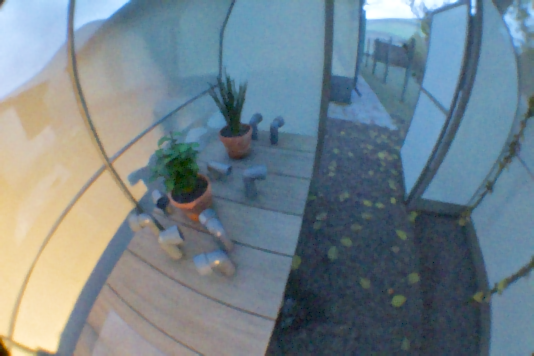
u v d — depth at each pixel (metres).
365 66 7.621
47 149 0.238
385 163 1.872
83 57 0.260
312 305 0.910
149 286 0.395
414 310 0.733
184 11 0.513
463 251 0.853
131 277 0.406
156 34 0.480
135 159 0.640
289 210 0.606
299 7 0.704
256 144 0.919
